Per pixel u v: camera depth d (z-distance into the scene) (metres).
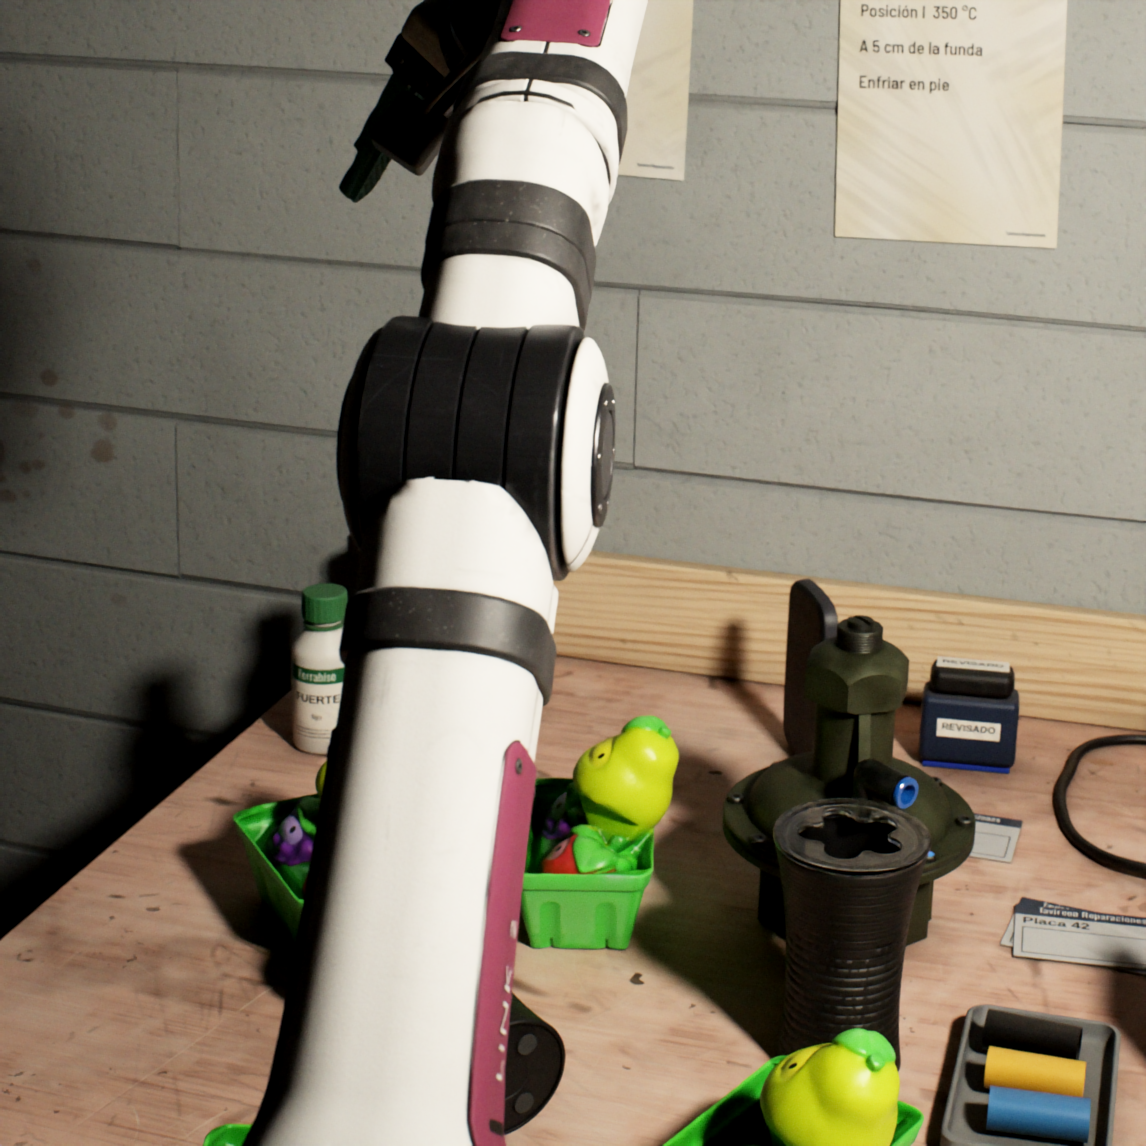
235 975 0.959
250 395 1.430
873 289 1.303
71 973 0.952
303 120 1.380
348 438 0.507
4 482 1.498
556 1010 0.942
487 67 0.599
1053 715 1.305
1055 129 1.252
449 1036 0.439
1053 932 1.028
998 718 1.214
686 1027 0.932
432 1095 0.431
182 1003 0.931
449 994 0.443
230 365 1.429
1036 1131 0.838
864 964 0.869
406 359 0.513
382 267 1.388
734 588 1.344
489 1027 0.449
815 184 1.299
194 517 1.461
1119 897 1.072
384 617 0.482
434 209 0.560
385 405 0.505
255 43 1.378
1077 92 1.247
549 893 0.982
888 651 0.991
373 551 0.497
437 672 0.476
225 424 1.444
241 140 1.395
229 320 1.423
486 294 0.534
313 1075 0.432
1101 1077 0.894
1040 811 1.173
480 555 0.490
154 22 1.394
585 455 0.510
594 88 0.594
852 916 0.860
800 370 1.325
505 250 0.540
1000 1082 0.871
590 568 1.367
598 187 0.572
